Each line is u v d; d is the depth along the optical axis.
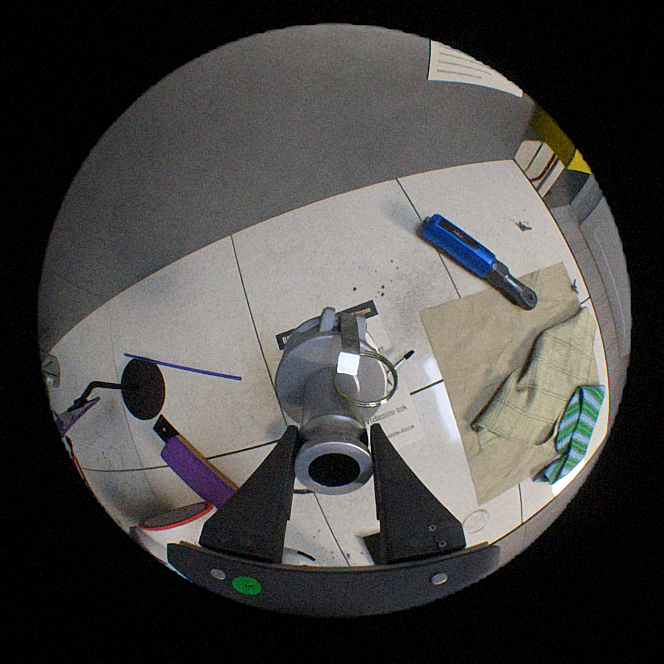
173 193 0.321
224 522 0.089
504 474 0.355
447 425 0.383
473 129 0.372
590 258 1.209
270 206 0.439
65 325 0.432
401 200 0.464
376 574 0.063
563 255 0.426
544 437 0.358
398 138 0.371
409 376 0.403
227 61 0.165
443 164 0.462
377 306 0.427
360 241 0.451
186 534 0.192
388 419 0.392
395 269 0.438
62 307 0.375
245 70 0.190
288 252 0.455
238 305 0.442
